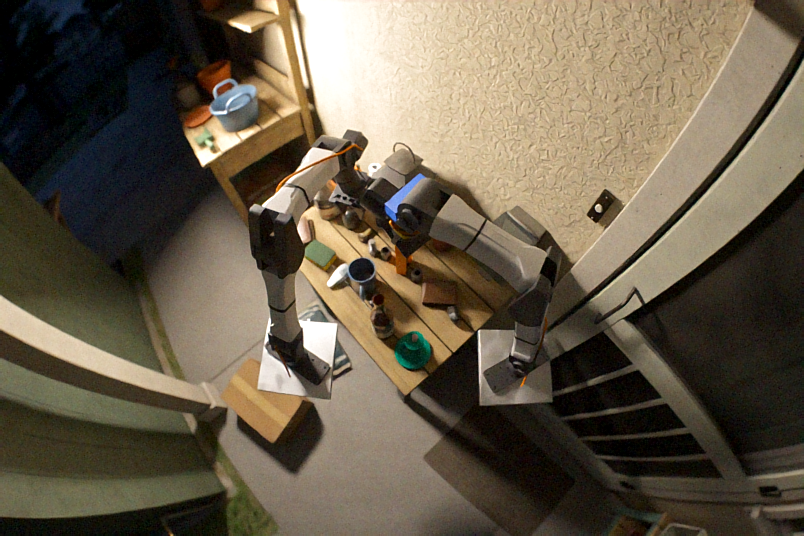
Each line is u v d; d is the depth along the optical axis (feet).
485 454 4.495
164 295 5.586
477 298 3.102
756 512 1.118
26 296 1.900
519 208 2.404
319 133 4.710
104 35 11.216
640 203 1.451
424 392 4.975
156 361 4.792
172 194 6.898
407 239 1.995
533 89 1.625
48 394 1.686
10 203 1.850
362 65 2.723
